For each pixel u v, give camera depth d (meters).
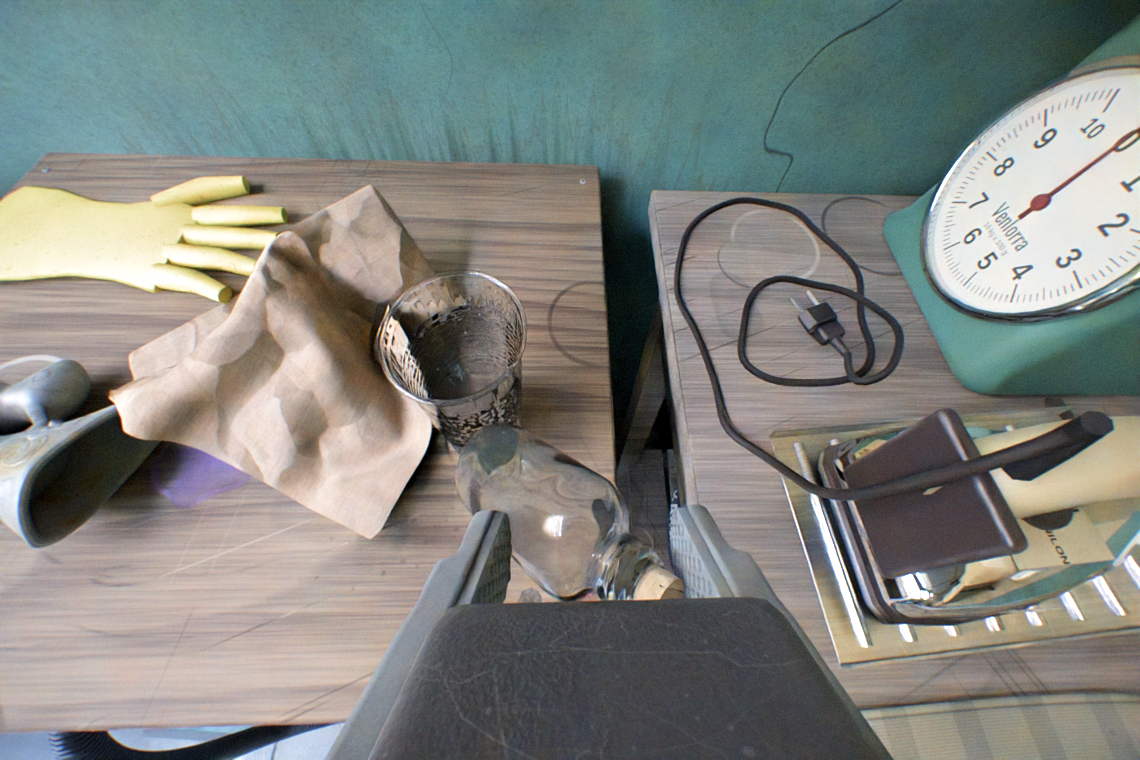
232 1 0.345
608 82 0.400
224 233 0.375
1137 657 0.265
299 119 0.422
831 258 0.420
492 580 0.110
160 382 0.250
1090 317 0.284
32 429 0.262
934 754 0.235
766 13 0.359
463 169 0.454
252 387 0.271
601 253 0.404
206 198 0.409
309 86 0.398
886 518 0.228
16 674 0.234
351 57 0.379
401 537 0.276
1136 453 0.163
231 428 0.270
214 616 0.251
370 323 0.337
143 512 0.277
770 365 0.358
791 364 0.359
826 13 0.359
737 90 0.408
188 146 0.443
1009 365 0.324
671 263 0.409
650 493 0.919
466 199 0.432
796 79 0.401
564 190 0.444
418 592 0.261
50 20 0.353
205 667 0.239
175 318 0.350
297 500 0.283
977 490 0.178
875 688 0.252
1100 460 0.164
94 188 0.419
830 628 0.254
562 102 0.414
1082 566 0.227
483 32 0.366
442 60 0.382
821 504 0.285
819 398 0.344
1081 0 0.355
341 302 0.319
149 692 0.233
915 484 0.195
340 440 0.289
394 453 0.299
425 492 0.290
